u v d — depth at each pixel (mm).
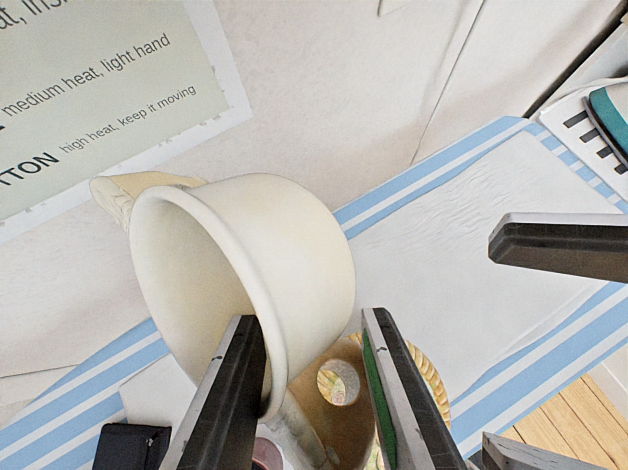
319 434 73
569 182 413
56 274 330
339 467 70
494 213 405
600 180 415
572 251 66
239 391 63
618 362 924
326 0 221
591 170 438
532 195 410
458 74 426
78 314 439
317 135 369
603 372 992
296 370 76
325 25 239
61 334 466
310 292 74
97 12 150
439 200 416
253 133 304
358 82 323
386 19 268
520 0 352
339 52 272
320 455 70
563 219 67
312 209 84
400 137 508
